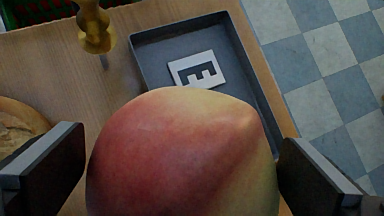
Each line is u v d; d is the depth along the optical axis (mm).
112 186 80
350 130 1493
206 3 530
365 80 1591
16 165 63
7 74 417
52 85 430
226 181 78
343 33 1624
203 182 73
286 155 97
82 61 449
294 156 91
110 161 82
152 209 74
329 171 75
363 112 1540
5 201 57
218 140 78
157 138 78
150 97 94
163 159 75
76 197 406
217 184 76
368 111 1550
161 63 478
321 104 1481
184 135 78
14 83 417
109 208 82
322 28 1592
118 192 78
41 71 430
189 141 77
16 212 60
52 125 418
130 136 81
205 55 492
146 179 74
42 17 981
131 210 77
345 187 68
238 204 80
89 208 90
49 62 436
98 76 450
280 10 1544
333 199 67
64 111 426
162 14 502
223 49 513
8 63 421
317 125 1447
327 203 70
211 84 484
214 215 78
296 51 1512
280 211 480
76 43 452
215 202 77
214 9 531
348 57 1595
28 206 63
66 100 430
